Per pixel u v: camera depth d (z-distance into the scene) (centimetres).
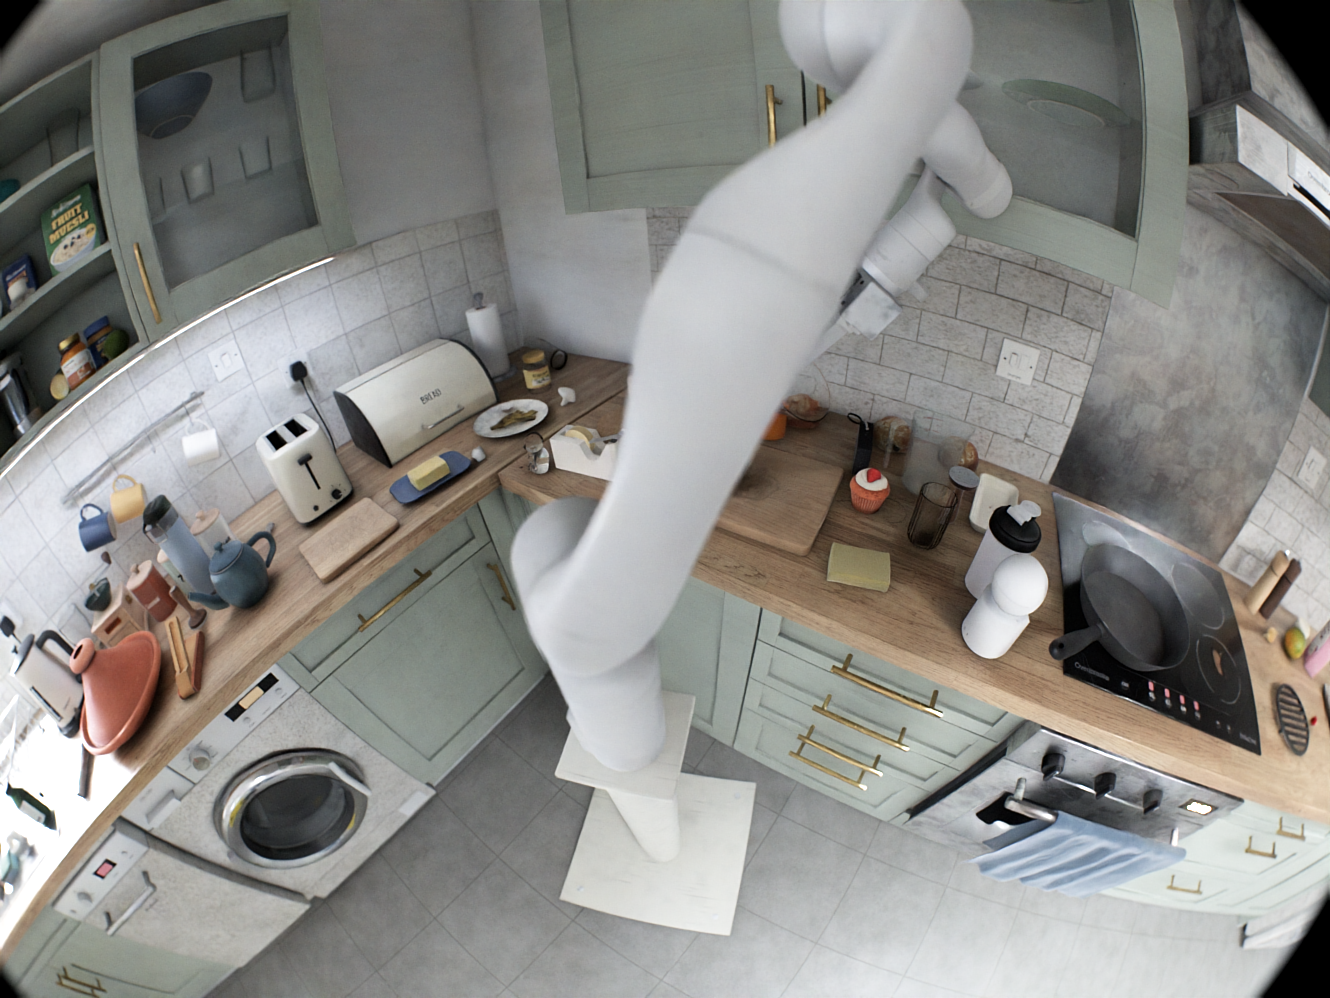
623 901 94.3
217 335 75.3
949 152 24.5
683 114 54.9
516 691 134.9
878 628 57.1
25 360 29.0
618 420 105.9
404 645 94.4
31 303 20.8
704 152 57.8
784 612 64.7
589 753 48.1
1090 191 38.5
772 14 35.8
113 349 44.3
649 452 21.7
